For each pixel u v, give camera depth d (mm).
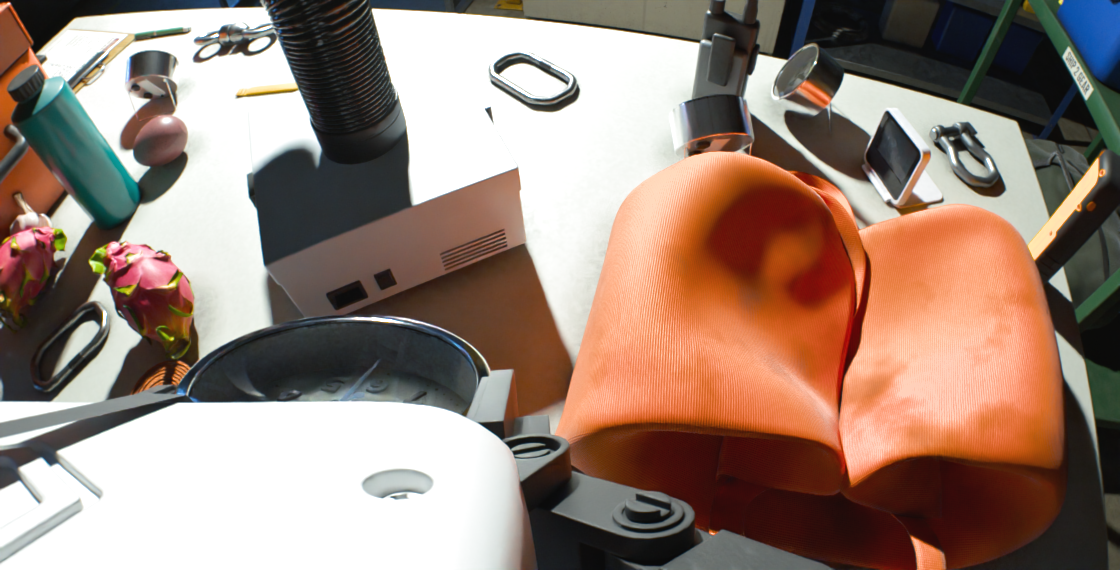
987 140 630
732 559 62
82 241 547
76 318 479
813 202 459
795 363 423
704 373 354
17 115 408
